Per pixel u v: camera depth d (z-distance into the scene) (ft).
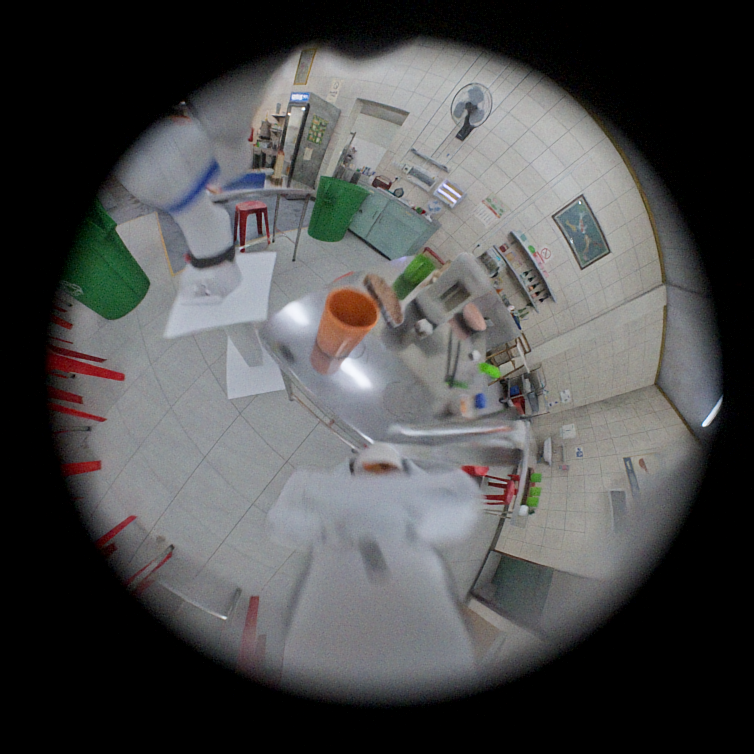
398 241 5.255
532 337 5.606
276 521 0.234
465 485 0.365
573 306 3.226
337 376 0.900
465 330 1.992
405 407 1.065
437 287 1.256
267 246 3.345
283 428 2.501
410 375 1.179
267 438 2.258
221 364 2.093
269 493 1.837
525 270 3.997
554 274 3.166
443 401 1.278
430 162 2.533
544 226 2.246
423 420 1.105
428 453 1.032
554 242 2.374
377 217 4.703
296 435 2.590
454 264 1.043
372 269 1.417
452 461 0.892
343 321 0.983
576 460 3.470
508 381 7.623
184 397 1.414
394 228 4.848
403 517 0.283
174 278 1.380
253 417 2.235
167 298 1.278
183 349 1.554
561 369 5.130
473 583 2.430
